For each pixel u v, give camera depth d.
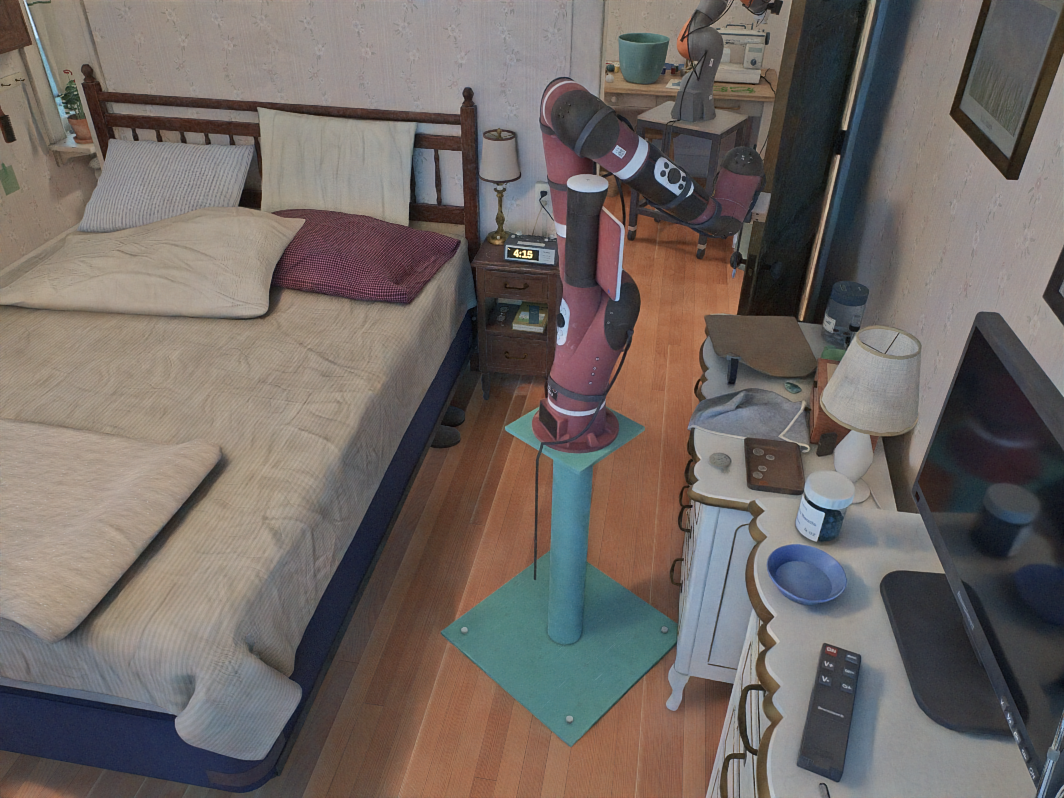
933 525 1.030
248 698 1.614
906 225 2.091
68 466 1.857
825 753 0.831
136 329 2.479
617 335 1.744
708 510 1.775
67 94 3.995
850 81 2.717
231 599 1.616
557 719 2.143
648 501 2.876
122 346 2.396
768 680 0.937
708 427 1.928
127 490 1.753
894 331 1.590
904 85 2.252
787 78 2.081
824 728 0.855
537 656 2.307
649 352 3.714
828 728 0.855
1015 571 0.825
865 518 1.152
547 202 3.091
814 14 2.076
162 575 1.661
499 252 3.062
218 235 2.606
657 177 1.618
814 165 2.648
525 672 2.262
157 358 2.344
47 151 4.026
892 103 2.357
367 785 2.000
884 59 2.507
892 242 2.201
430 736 2.112
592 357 1.763
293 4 2.873
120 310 2.540
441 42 2.861
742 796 1.125
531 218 3.177
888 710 0.897
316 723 2.138
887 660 0.952
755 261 2.371
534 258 2.966
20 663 1.629
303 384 2.245
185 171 3.064
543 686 2.225
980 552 0.901
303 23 2.905
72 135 4.217
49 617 1.501
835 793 0.818
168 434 2.049
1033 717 0.774
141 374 2.274
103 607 1.590
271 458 1.977
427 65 2.914
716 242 4.746
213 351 2.376
